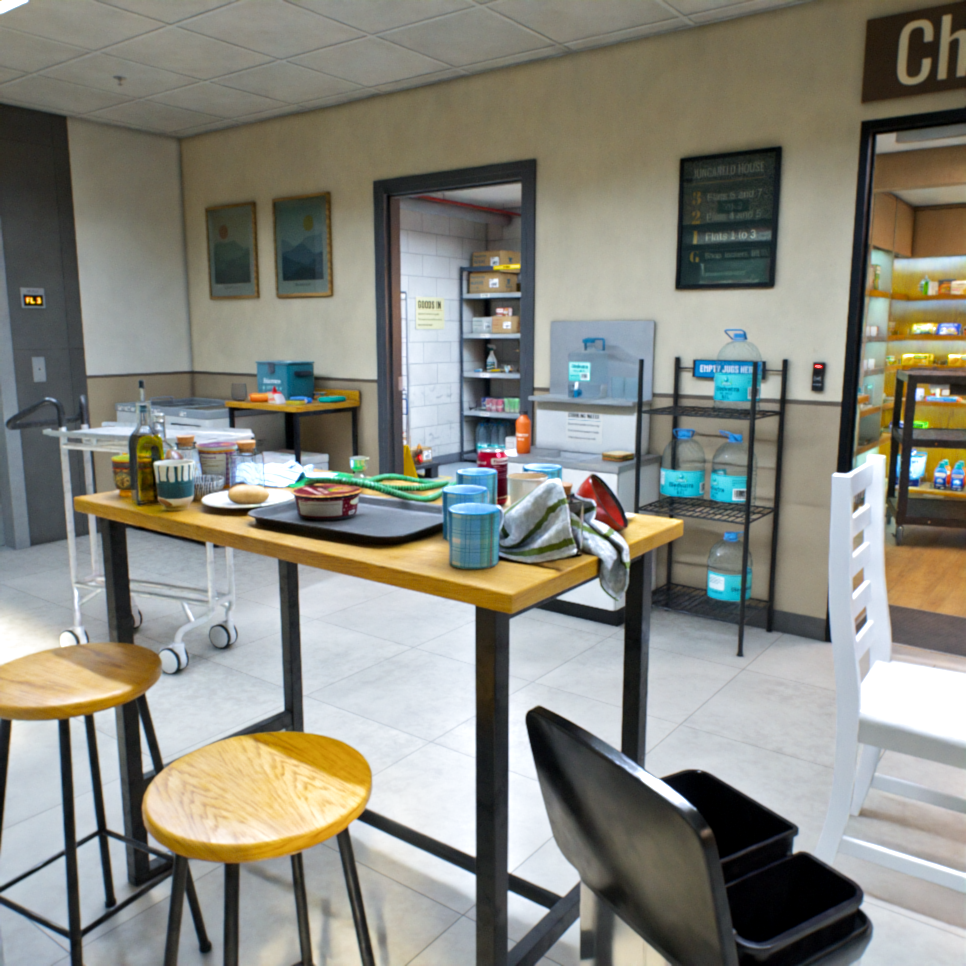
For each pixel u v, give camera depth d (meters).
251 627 3.869
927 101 3.202
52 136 5.171
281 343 5.510
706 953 1.064
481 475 1.696
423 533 1.563
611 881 1.227
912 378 5.103
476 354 8.753
